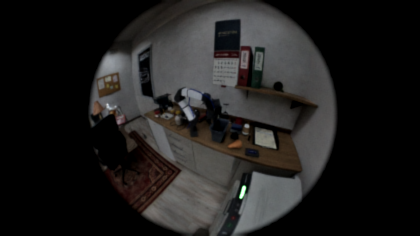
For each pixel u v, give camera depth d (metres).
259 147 0.674
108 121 0.557
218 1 0.517
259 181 0.380
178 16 0.802
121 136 0.772
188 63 1.089
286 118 0.810
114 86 1.604
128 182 0.765
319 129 0.351
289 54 0.554
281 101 0.780
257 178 0.400
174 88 1.386
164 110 1.283
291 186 0.290
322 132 0.309
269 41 0.594
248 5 0.449
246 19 0.569
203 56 0.963
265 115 0.919
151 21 0.995
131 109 2.375
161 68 1.353
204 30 0.805
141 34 1.263
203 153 0.816
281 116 0.832
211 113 0.727
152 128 1.230
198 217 0.612
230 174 0.779
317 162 0.266
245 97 0.951
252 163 0.604
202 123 1.001
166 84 1.442
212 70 0.992
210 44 0.864
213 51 0.888
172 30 0.953
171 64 1.221
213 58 0.925
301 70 0.552
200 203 0.803
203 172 1.013
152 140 1.803
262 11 0.434
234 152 0.636
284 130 0.839
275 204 0.229
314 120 0.435
